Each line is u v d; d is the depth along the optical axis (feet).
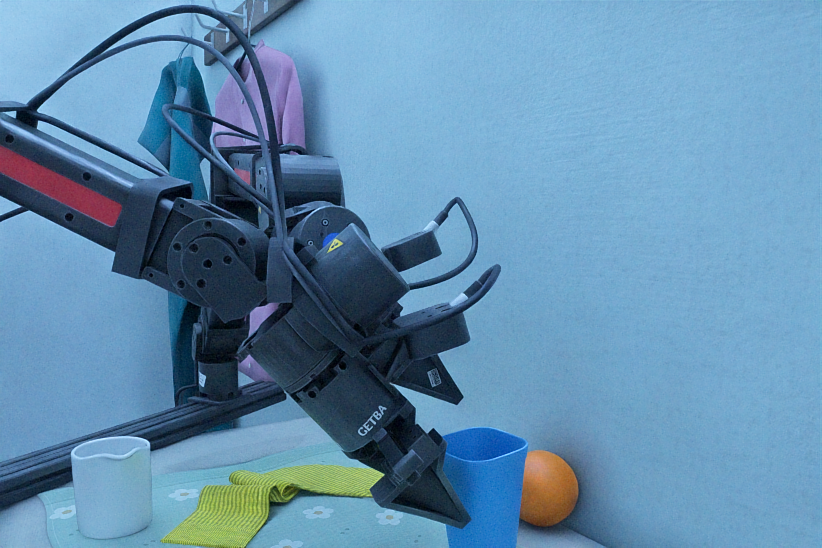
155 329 6.176
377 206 3.356
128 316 6.043
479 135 2.652
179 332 5.227
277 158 1.469
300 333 1.470
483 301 2.673
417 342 1.565
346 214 1.821
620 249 2.085
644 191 1.999
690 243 1.873
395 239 3.222
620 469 2.115
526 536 2.176
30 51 5.485
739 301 1.753
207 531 2.169
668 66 1.906
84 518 2.121
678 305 1.914
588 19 2.151
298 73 4.118
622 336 2.091
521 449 1.644
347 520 2.293
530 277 2.438
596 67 2.133
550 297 2.355
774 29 1.636
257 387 3.817
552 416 2.368
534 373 2.439
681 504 1.925
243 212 2.733
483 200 2.648
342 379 1.518
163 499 2.457
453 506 1.597
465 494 1.618
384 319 2.022
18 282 5.554
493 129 2.578
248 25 4.679
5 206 5.467
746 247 1.730
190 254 1.441
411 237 2.097
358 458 1.616
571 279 2.267
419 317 1.629
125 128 5.928
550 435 2.380
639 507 2.055
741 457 1.761
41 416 5.705
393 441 1.481
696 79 1.831
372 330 2.014
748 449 1.743
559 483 2.149
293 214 1.877
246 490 2.344
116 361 6.010
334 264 1.474
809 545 1.608
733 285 1.766
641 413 2.039
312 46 3.933
